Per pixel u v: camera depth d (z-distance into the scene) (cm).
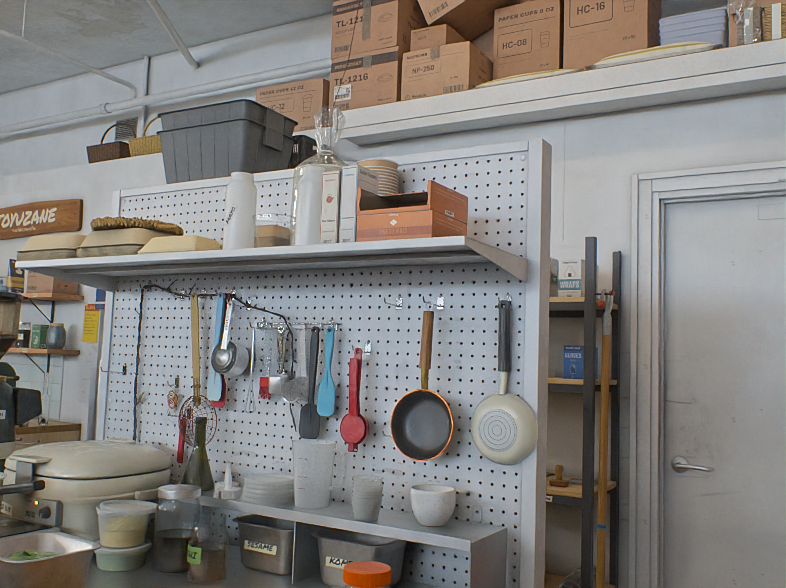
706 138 297.8
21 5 490.2
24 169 635.3
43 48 480.3
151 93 564.3
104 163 480.5
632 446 298.6
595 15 336.9
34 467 167.8
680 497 296.2
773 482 280.5
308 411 172.0
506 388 150.1
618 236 311.6
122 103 544.7
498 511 150.3
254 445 183.1
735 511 285.9
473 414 151.8
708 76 281.9
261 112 339.5
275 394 181.4
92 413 463.4
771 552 278.6
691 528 293.1
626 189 311.7
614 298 308.5
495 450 147.6
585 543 267.1
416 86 352.3
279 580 154.6
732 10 286.3
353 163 175.7
